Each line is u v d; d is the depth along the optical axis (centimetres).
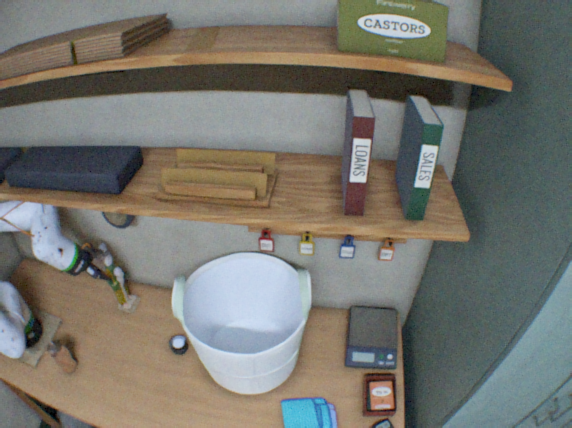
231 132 96.2
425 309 106.3
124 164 83.5
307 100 88.1
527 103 50.5
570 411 70.9
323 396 102.1
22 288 132.6
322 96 86.9
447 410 70.0
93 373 104.8
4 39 84.8
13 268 142.0
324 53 54.6
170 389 103.3
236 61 56.7
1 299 95.0
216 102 91.7
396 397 95.9
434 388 83.1
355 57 53.5
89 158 86.4
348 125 72.7
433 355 90.3
